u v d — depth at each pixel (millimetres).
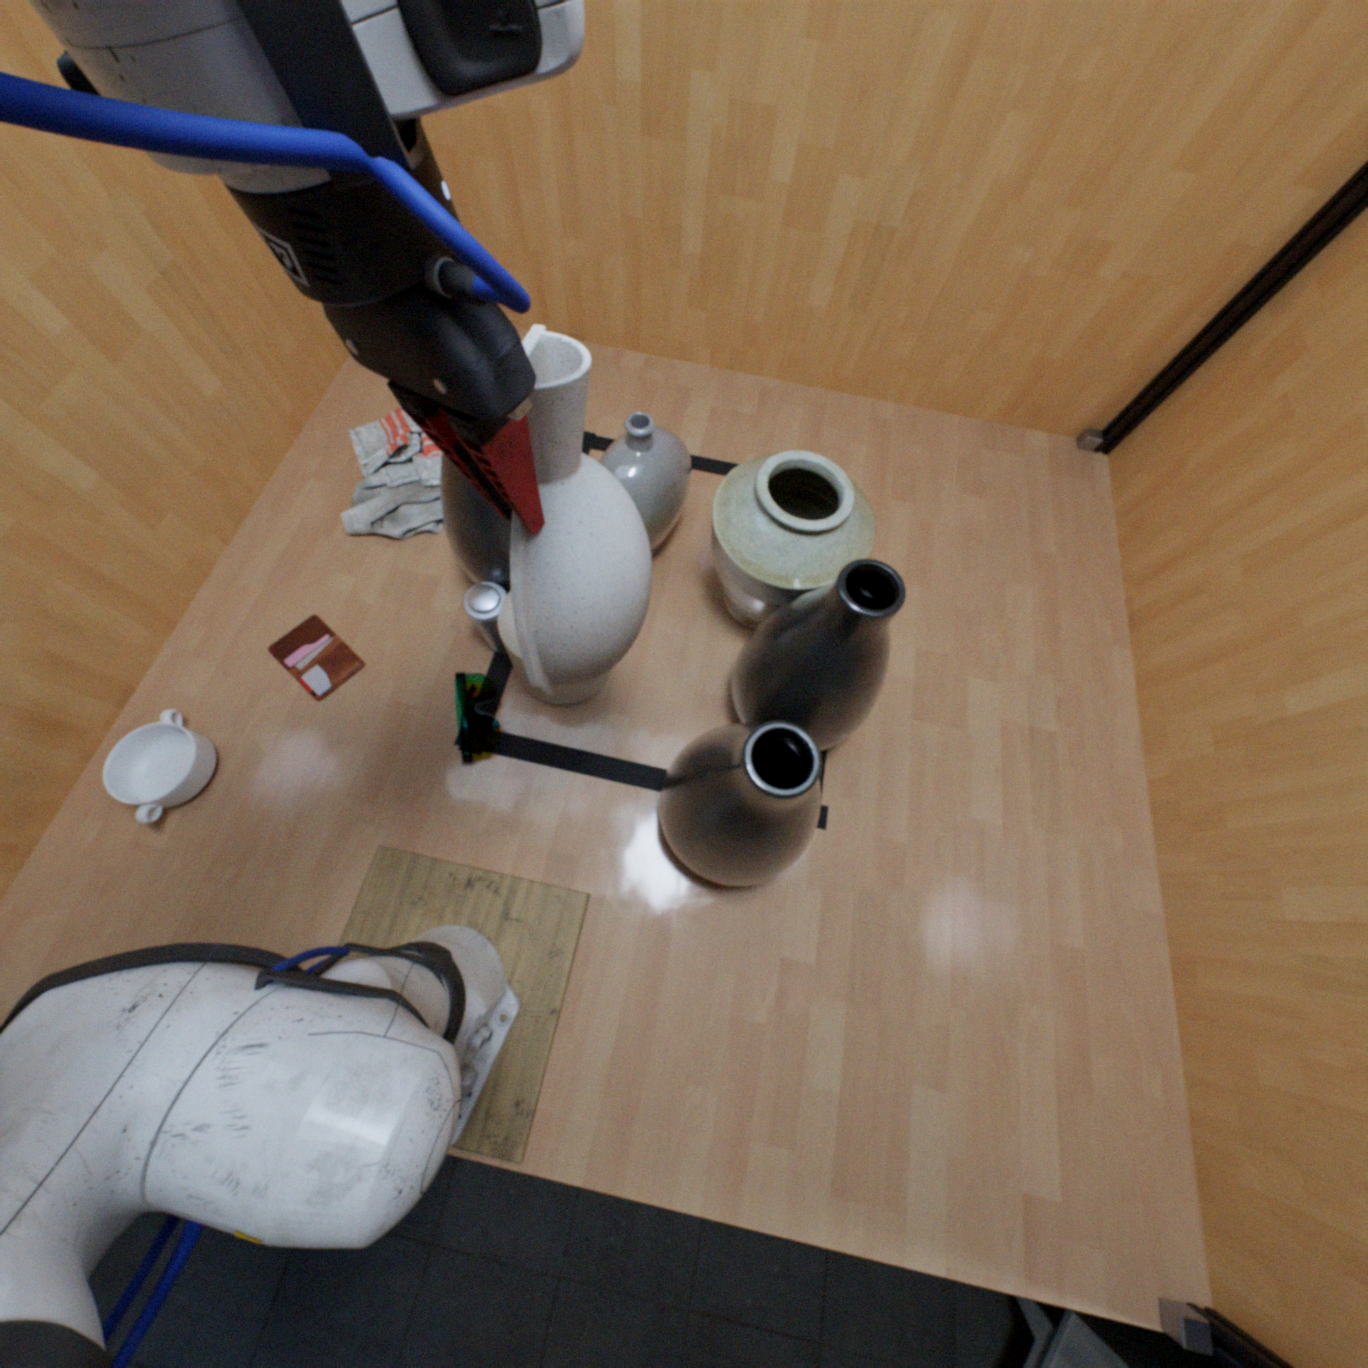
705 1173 584
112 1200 253
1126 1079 636
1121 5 569
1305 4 546
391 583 833
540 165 805
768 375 1036
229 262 752
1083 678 832
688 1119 601
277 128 117
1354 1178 481
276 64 117
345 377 986
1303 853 571
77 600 658
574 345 290
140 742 695
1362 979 504
